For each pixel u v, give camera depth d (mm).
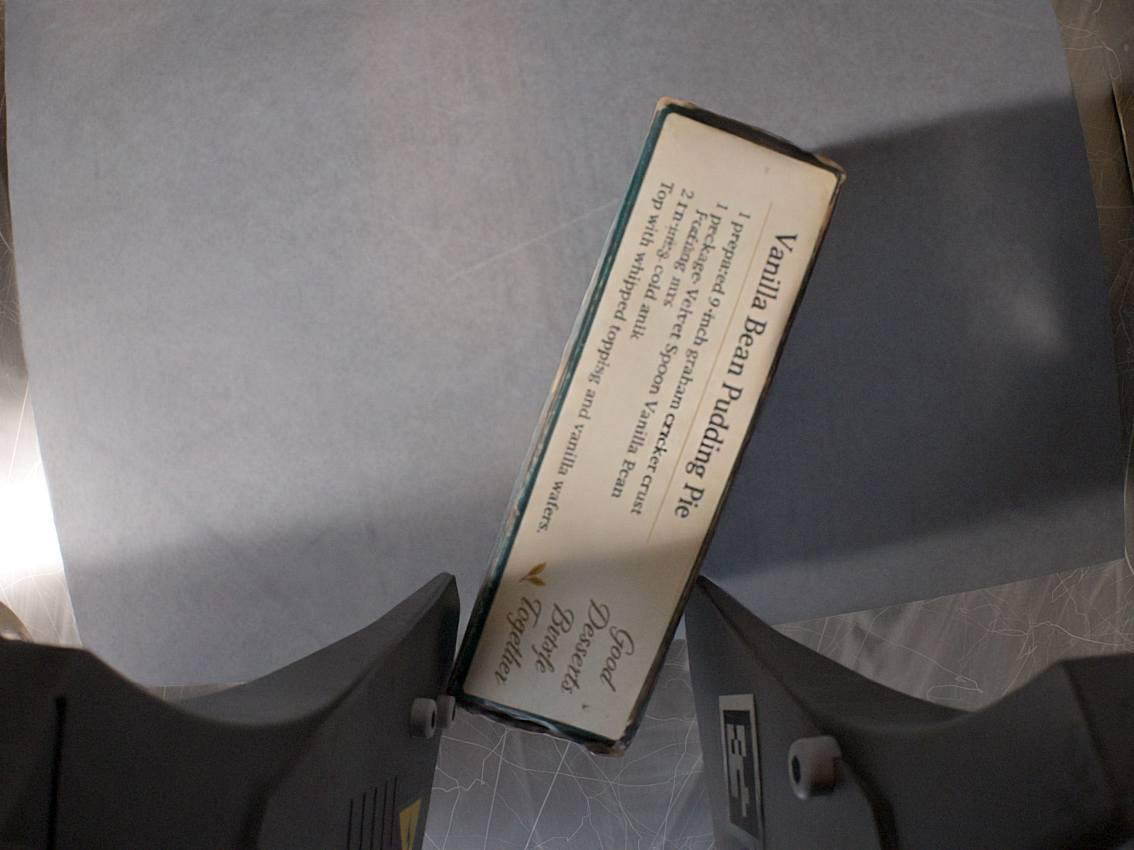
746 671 103
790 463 213
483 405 217
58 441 227
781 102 205
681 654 223
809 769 70
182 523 226
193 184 217
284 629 227
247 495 224
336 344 218
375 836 94
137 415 224
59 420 226
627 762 227
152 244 219
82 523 228
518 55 208
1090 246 202
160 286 220
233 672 229
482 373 216
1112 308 206
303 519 223
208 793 52
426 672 122
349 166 213
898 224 206
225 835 54
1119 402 209
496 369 216
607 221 211
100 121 216
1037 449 209
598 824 230
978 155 202
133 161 217
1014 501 210
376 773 94
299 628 227
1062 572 214
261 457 222
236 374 221
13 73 217
